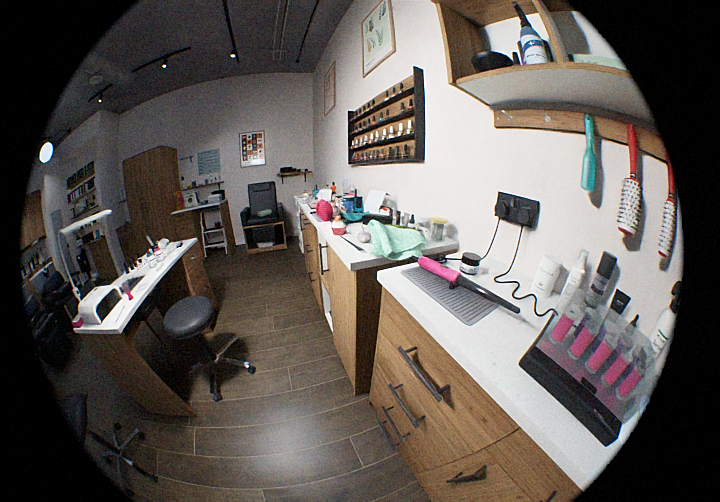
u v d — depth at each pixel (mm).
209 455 451
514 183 458
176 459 325
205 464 390
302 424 762
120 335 351
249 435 643
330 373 1096
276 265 2504
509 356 231
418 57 618
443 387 310
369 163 1358
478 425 224
